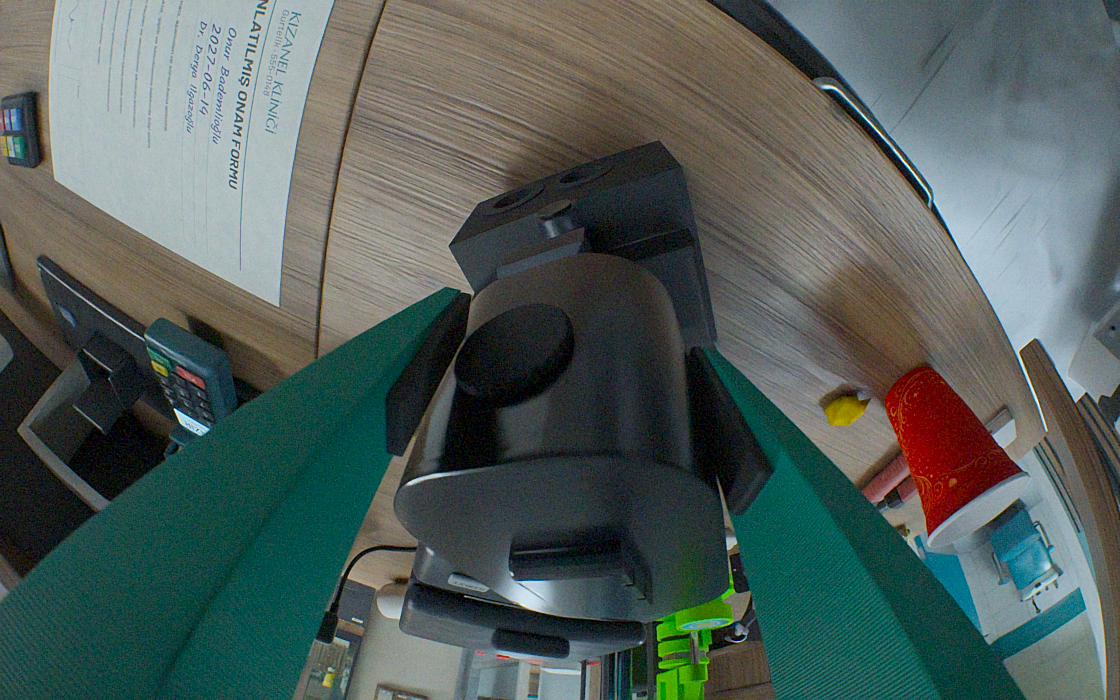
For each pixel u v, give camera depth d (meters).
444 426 0.051
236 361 0.258
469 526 0.053
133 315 0.238
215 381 0.219
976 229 0.239
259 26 0.116
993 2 0.112
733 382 0.056
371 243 0.189
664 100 0.139
